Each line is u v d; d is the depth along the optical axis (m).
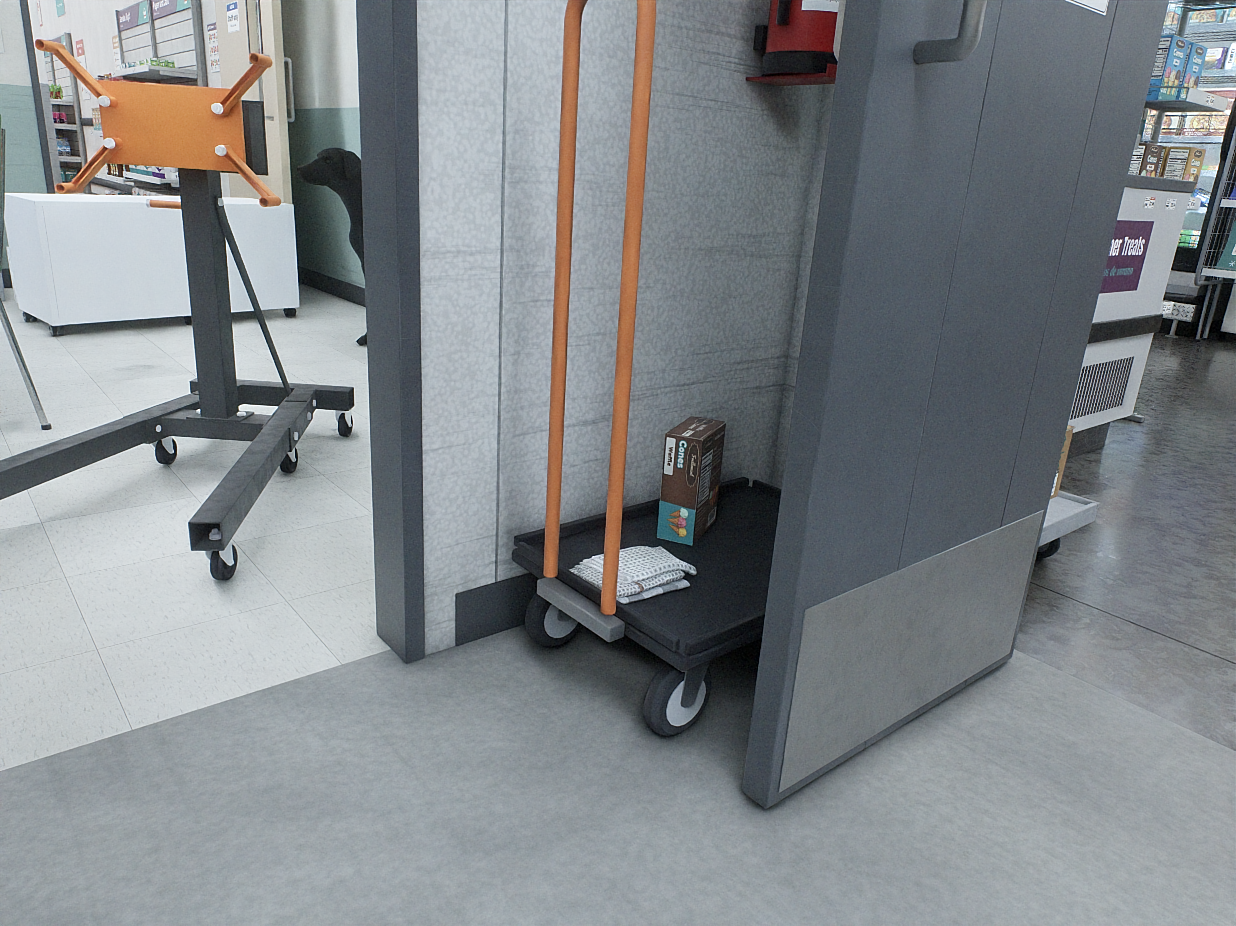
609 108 1.359
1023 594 1.471
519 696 1.348
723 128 1.521
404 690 1.344
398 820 1.081
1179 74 2.809
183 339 3.617
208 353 2.073
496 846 1.050
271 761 1.170
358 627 1.514
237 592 1.605
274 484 2.129
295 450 2.221
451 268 1.266
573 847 1.056
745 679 1.433
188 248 1.995
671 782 1.180
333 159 3.436
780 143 1.622
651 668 1.447
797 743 1.121
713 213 1.565
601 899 0.984
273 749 1.194
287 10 4.823
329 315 4.347
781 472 1.884
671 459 1.473
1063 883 1.050
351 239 3.582
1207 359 4.711
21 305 3.722
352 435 2.534
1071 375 1.341
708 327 1.642
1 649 1.383
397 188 1.172
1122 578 1.909
